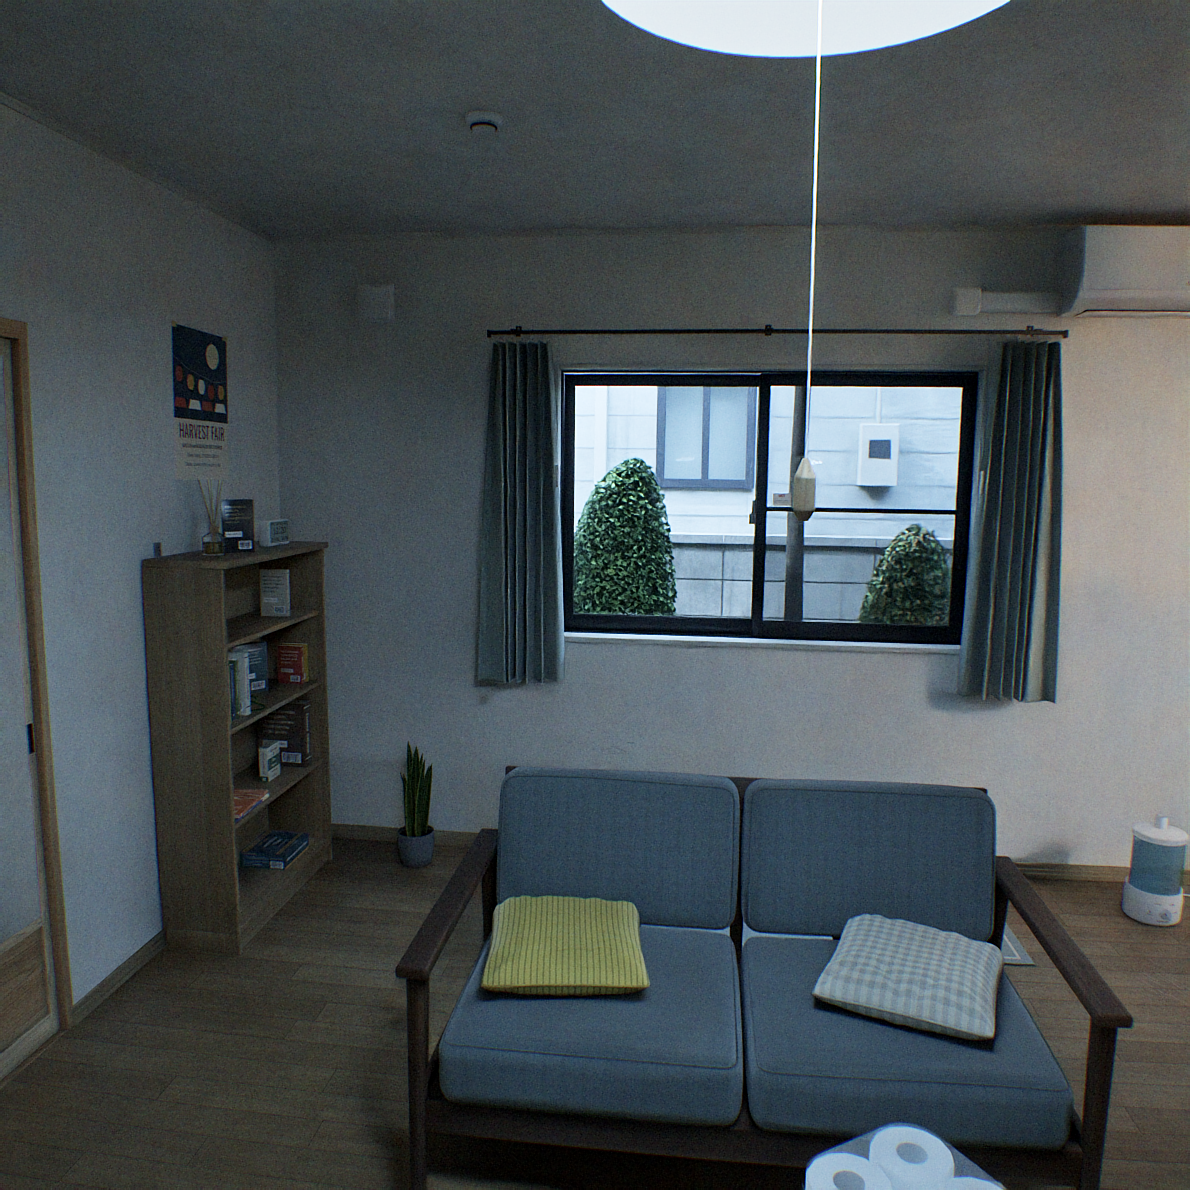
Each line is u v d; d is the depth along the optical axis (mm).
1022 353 3339
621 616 3902
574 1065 1914
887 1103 1837
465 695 3911
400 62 2104
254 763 3688
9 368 2359
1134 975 2966
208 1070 2457
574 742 3878
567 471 3853
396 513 3848
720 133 2544
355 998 2821
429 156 2763
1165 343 3405
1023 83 2153
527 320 3684
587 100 2324
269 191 3121
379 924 3288
